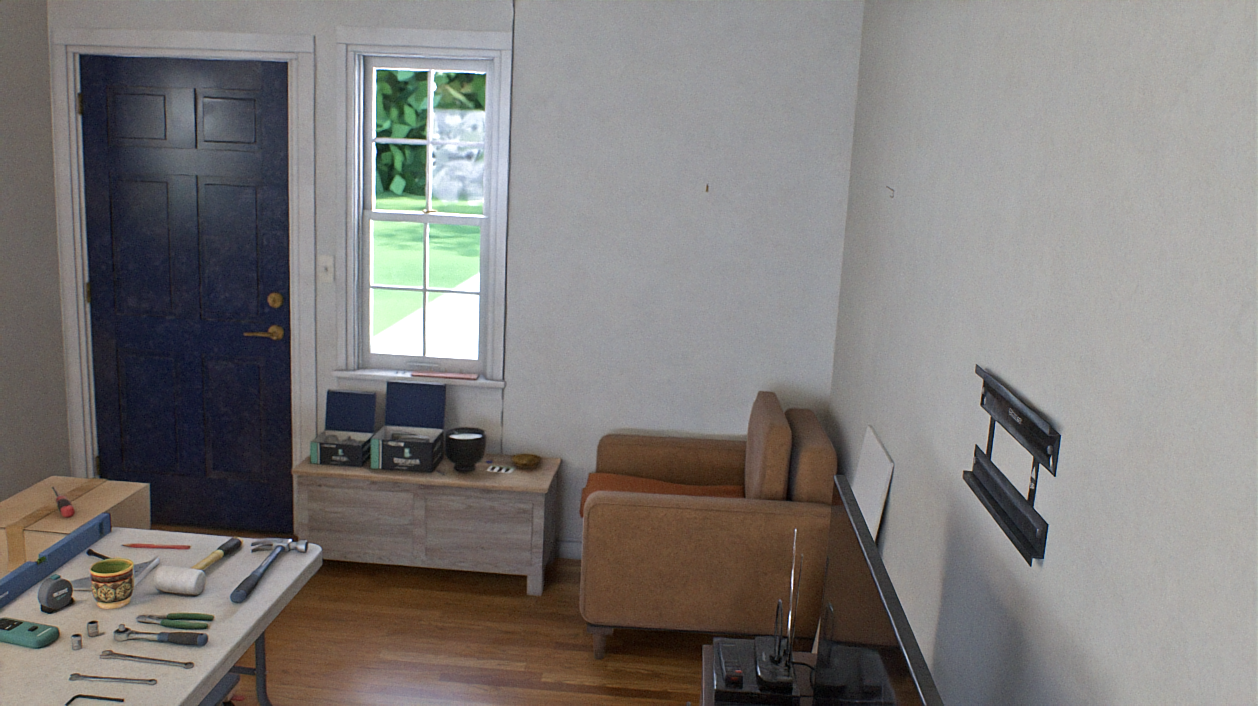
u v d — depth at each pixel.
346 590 4.108
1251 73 1.123
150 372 4.524
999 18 2.134
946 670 2.235
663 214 4.232
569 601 4.118
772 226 4.210
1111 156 1.508
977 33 2.304
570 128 4.191
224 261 4.403
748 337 4.305
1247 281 1.110
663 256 4.265
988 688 1.931
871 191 3.607
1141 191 1.398
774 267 4.241
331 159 4.283
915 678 1.369
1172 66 1.321
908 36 3.098
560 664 3.622
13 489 4.229
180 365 4.504
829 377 4.313
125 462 4.623
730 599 3.552
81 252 4.427
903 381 2.884
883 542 3.017
